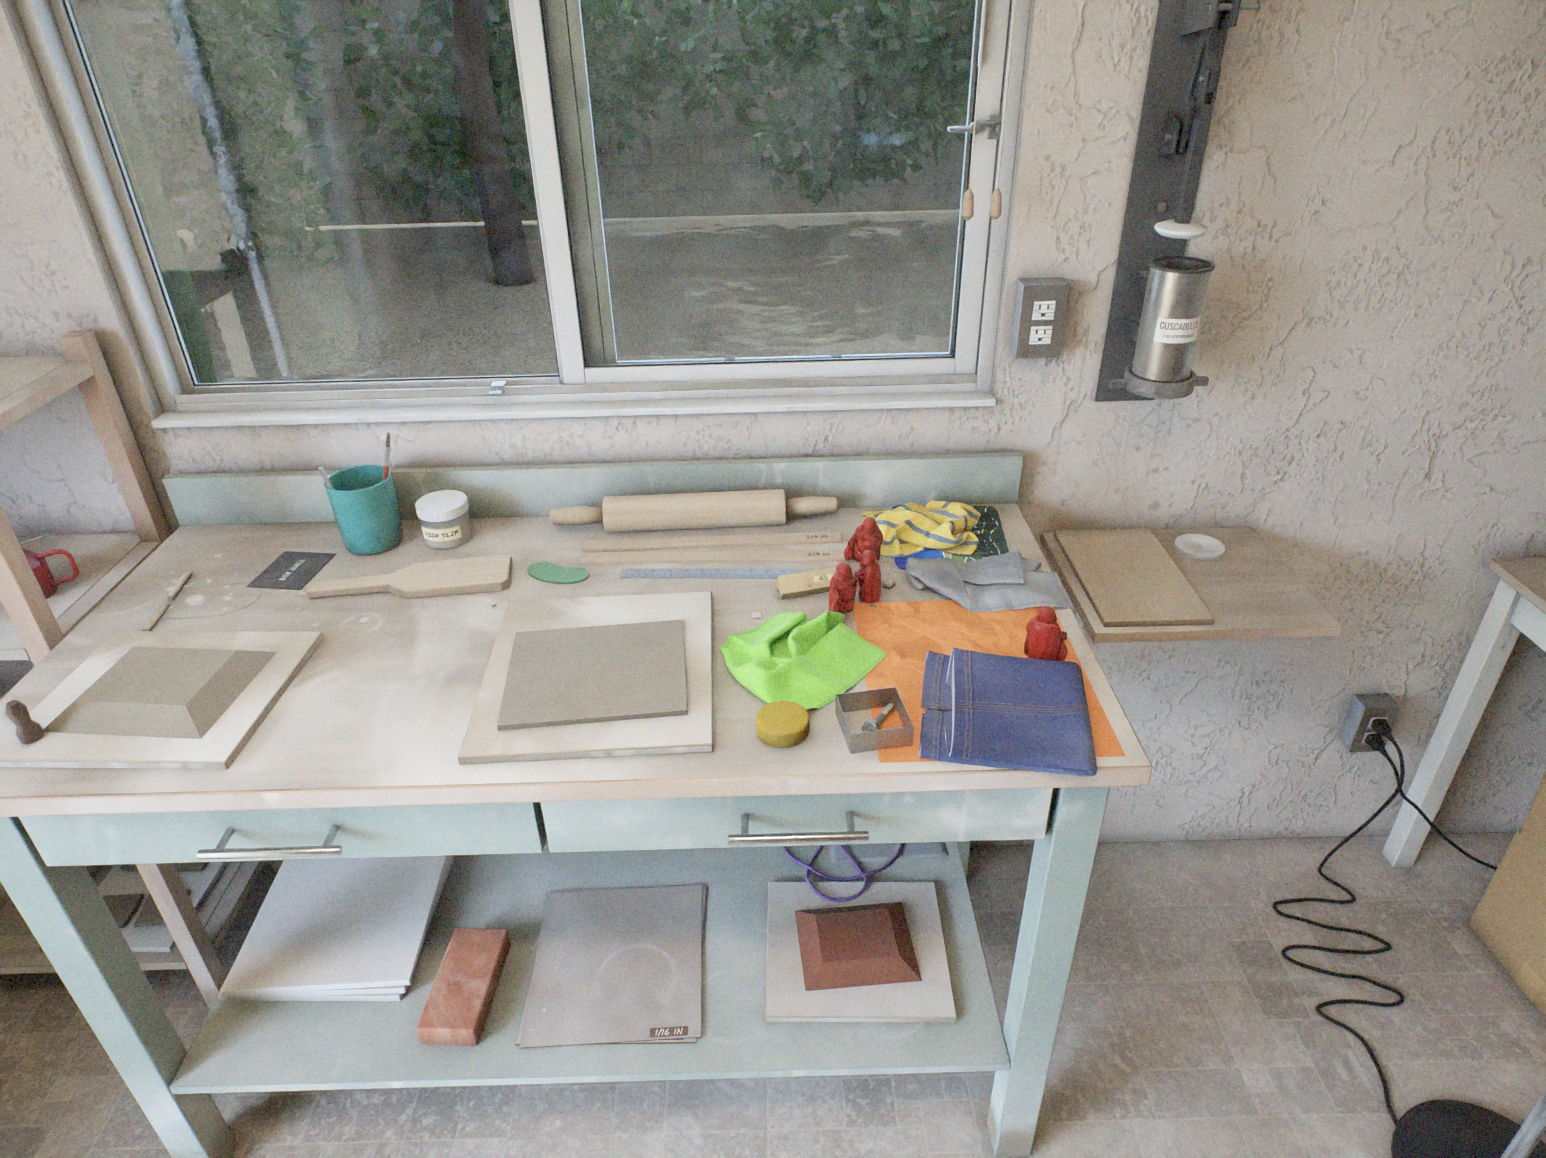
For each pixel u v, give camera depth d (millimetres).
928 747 1147
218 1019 1566
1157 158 1435
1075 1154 1609
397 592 1474
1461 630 1895
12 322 1540
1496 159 1450
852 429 1657
